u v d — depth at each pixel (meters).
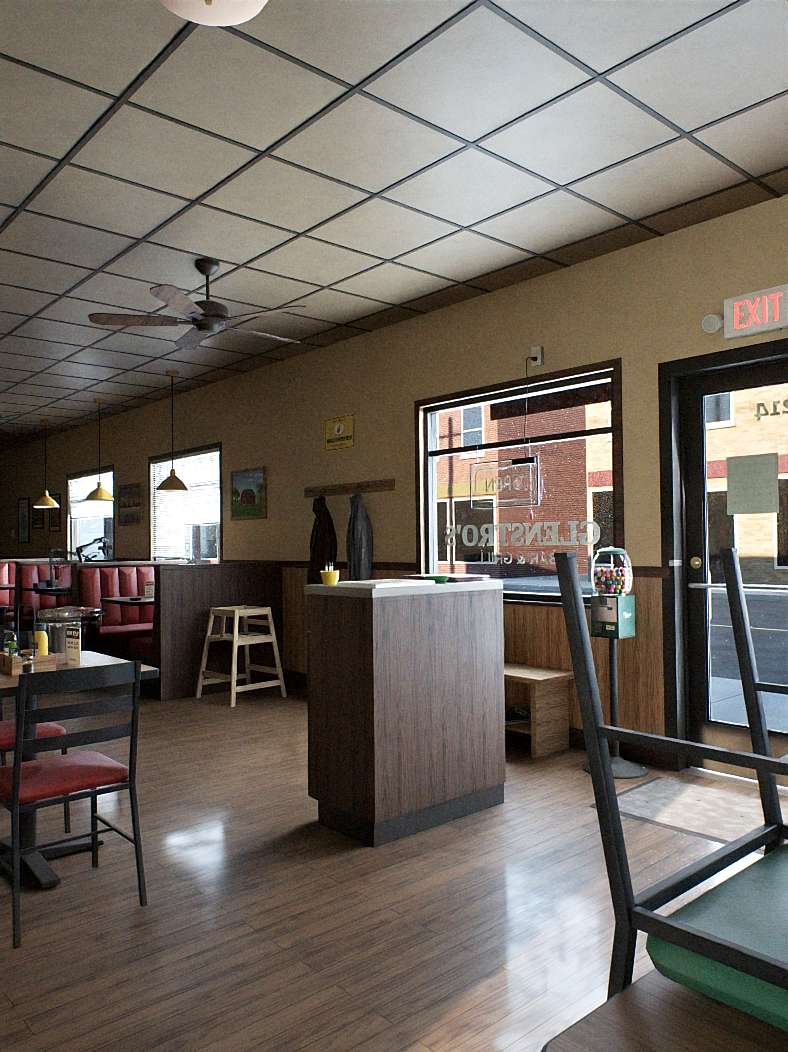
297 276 4.810
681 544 4.222
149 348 6.520
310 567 6.350
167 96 2.874
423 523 5.657
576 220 4.022
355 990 2.156
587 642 0.894
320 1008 2.075
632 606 4.194
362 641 3.215
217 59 2.659
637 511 4.340
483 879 2.852
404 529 5.775
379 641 3.186
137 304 5.332
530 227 4.104
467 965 2.276
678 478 4.216
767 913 0.880
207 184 3.574
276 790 3.911
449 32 2.532
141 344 6.388
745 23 2.510
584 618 0.899
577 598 0.897
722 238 3.986
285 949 2.378
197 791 3.911
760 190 3.707
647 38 2.576
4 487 13.352
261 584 6.813
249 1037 1.957
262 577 6.821
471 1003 2.089
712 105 2.978
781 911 0.885
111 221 3.969
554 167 3.451
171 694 6.245
